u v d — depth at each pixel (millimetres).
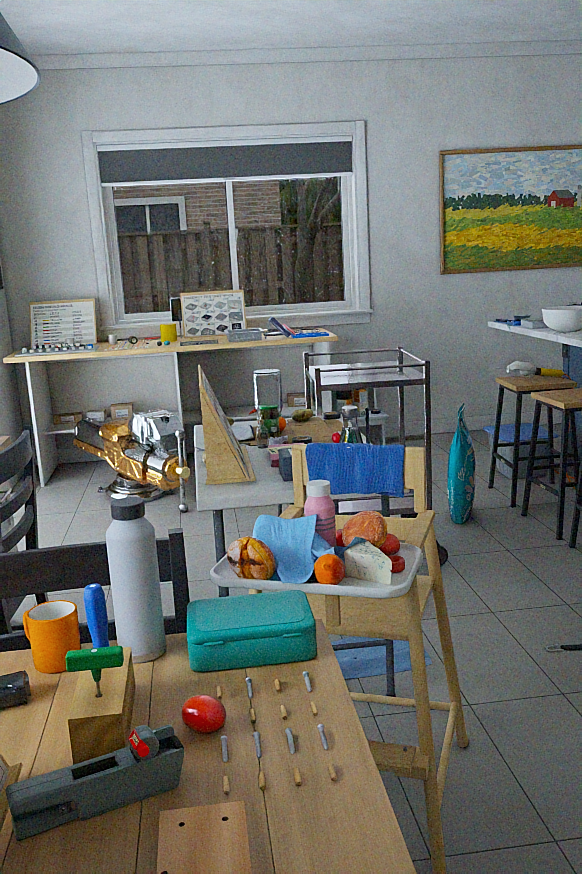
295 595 1421
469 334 6086
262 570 1619
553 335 4163
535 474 4892
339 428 3079
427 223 5868
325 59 5534
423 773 1760
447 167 5789
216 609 1382
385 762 1757
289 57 5494
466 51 5622
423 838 1972
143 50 5294
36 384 5334
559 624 3023
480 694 2583
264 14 4649
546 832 1968
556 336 4129
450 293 6000
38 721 1193
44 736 1154
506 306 6074
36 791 949
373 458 2059
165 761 1010
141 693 1254
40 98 5377
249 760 1073
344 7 4600
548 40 5628
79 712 1080
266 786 1018
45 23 4593
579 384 4979
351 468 2089
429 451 3506
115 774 982
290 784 1020
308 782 1022
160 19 4635
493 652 2843
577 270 6081
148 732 1010
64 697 1255
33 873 894
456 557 3724
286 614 1348
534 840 1944
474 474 4202
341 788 1007
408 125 5703
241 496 2304
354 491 2099
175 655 1368
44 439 5454
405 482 2059
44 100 5383
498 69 5696
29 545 2724
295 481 2141
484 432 6146
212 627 1316
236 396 5971
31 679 1315
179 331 5805
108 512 4685
